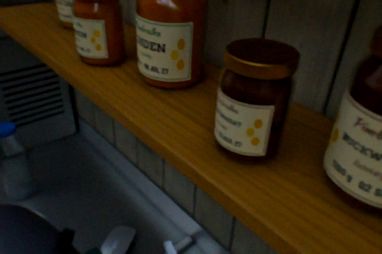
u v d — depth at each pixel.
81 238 0.828
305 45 0.443
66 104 1.102
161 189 0.869
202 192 0.738
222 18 0.532
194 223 0.794
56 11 0.765
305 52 0.446
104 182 0.984
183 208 0.826
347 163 0.305
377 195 0.295
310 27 0.430
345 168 0.308
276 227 0.297
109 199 0.932
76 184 0.974
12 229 0.256
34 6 0.786
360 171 0.296
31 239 0.253
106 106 0.466
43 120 1.076
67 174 1.006
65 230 0.272
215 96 0.482
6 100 0.979
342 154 0.308
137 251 0.804
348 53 0.406
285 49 0.333
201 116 0.437
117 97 0.469
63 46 0.606
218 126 0.361
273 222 0.301
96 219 0.875
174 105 0.457
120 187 0.970
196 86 0.504
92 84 0.496
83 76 0.516
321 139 0.406
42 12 0.754
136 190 0.962
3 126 0.842
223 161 0.366
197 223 0.786
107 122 0.992
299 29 0.442
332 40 0.415
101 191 0.955
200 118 0.433
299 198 0.326
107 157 1.063
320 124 0.433
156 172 0.868
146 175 0.917
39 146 1.102
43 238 0.257
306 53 0.446
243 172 0.353
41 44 0.609
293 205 0.319
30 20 0.708
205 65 0.567
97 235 0.836
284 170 0.358
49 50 0.589
